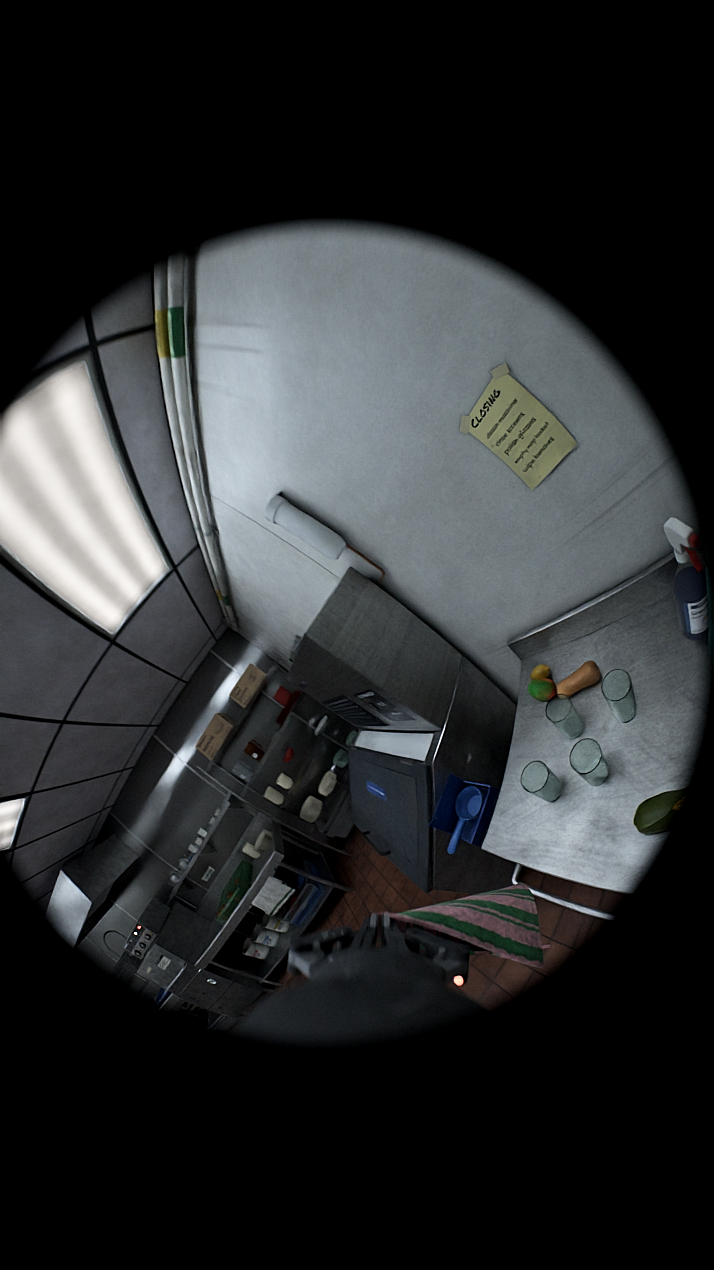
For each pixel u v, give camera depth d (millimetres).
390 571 737
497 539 444
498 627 630
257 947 1092
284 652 2175
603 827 148
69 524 465
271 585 1272
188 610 1657
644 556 185
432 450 383
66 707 739
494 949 75
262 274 145
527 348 124
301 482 634
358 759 1102
